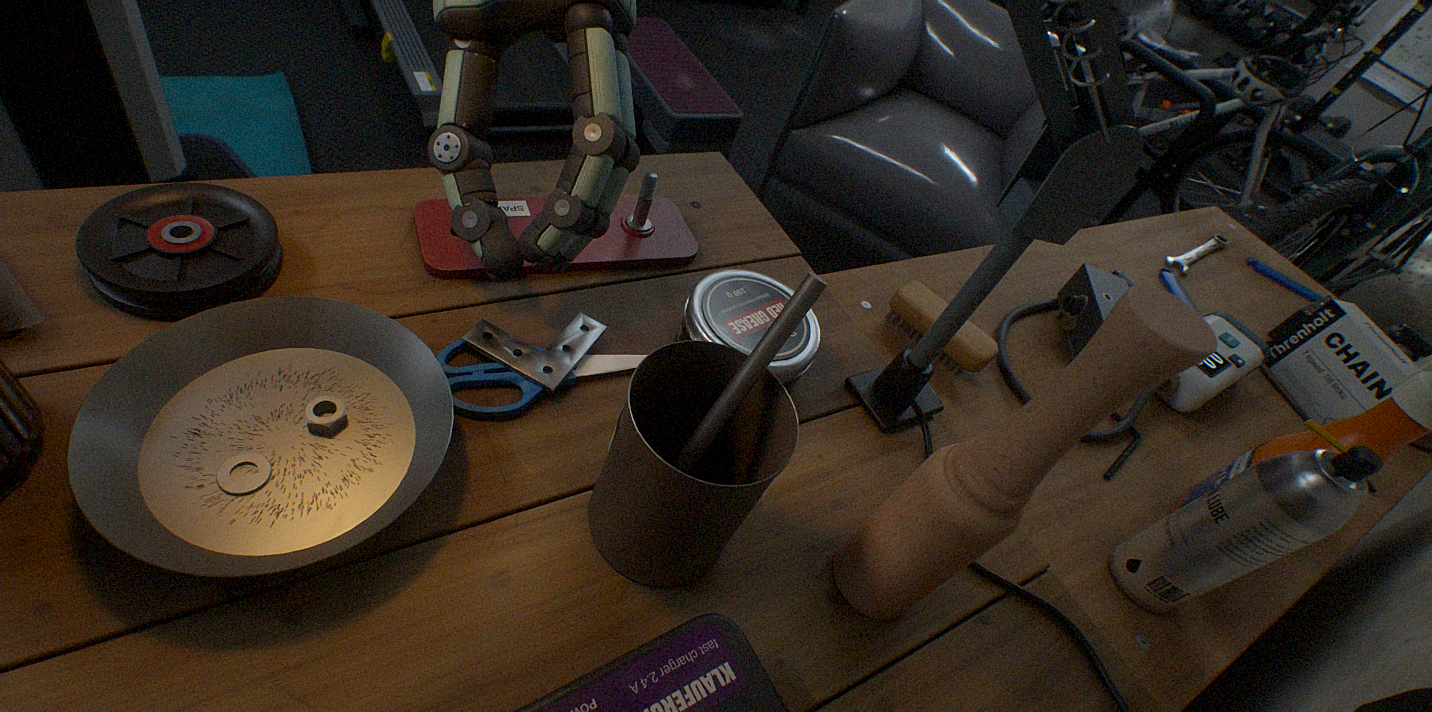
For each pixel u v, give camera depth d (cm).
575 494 34.4
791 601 33.4
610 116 34.5
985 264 36.0
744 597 32.9
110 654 24.4
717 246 50.7
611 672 24.9
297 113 187.5
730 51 295.7
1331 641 59.5
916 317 55.8
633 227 47.6
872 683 31.8
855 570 33.1
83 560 26.1
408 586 28.9
